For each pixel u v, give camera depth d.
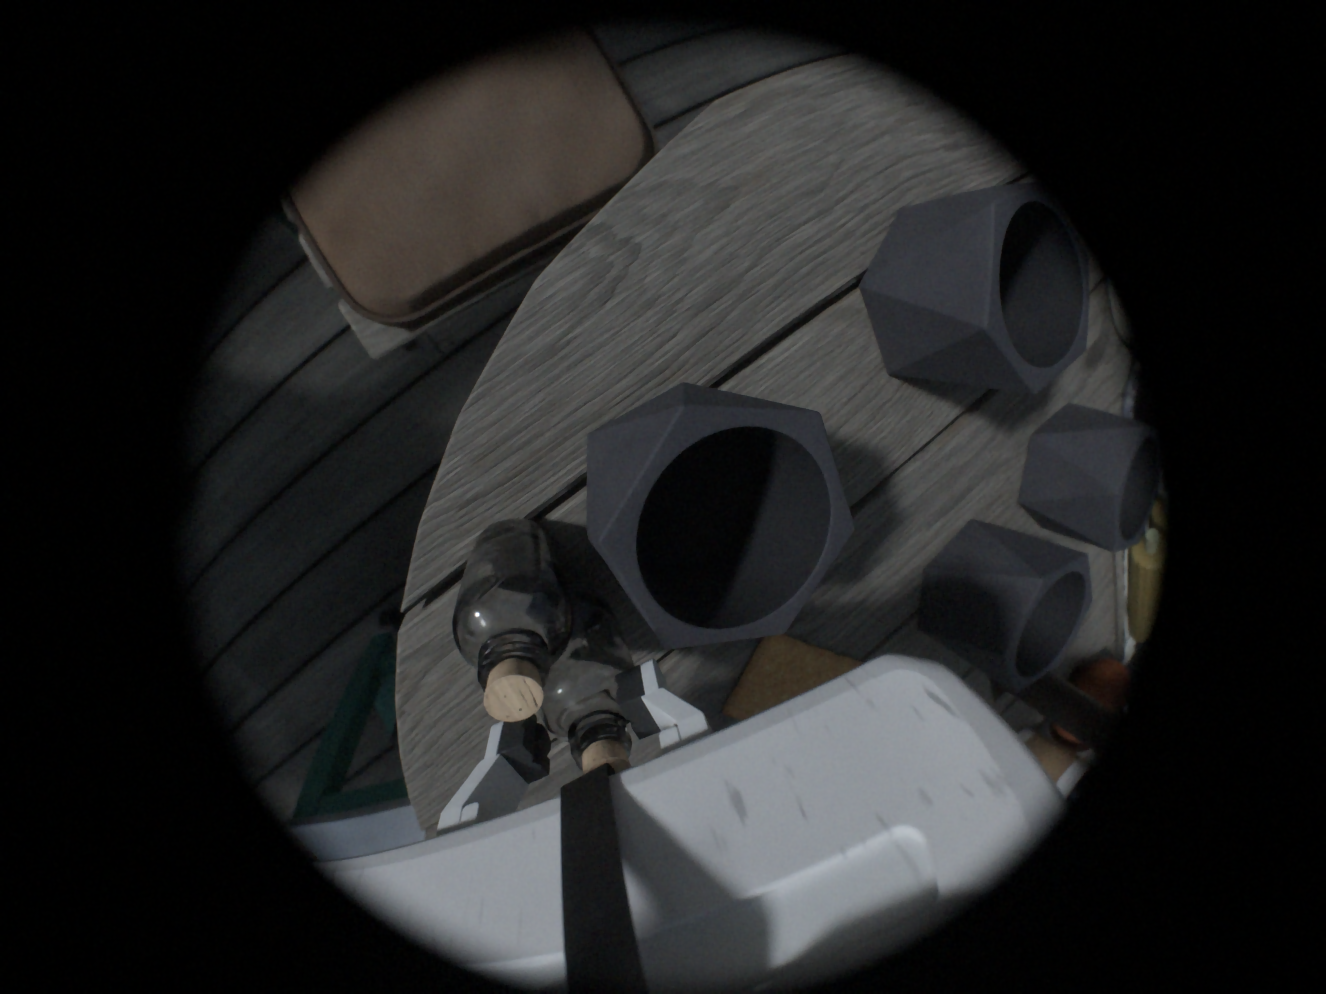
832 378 0.226
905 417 0.248
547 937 0.072
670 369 0.199
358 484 0.796
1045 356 0.188
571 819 0.092
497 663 0.115
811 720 0.096
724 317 0.199
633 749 0.258
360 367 0.742
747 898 0.069
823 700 0.099
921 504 0.272
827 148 0.189
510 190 0.330
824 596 0.268
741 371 0.215
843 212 0.201
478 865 0.090
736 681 0.266
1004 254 0.204
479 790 0.123
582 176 0.344
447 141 0.301
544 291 0.174
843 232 0.204
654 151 0.363
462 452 0.182
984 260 0.153
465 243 0.333
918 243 0.180
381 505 0.820
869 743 0.086
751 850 0.076
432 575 0.192
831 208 0.199
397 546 0.851
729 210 0.186
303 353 0.702
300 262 0.659
